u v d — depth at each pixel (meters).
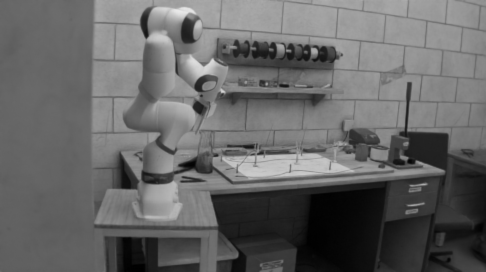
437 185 2.681
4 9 0.782
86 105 0.881
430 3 3.364
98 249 1.551
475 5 3.568
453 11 3.476
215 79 1.951
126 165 2.438
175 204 1.751
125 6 2.505
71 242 0.917
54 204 0.889
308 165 2.534
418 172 2.597
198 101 2.071
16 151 0.840
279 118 3.028
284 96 3.012
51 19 0.822
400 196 2.571
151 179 1.656
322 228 3.104
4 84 0.809
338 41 3.097
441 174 2.656
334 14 3.045
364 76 3.237
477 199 4.023
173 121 1.643
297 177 2.306
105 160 2.626
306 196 3.232
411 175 2.554
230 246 2.595
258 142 3.000
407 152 3.413
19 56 0.811
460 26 3.544
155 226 1.569
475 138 3.848
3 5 0.780
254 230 3.116
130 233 1.561
